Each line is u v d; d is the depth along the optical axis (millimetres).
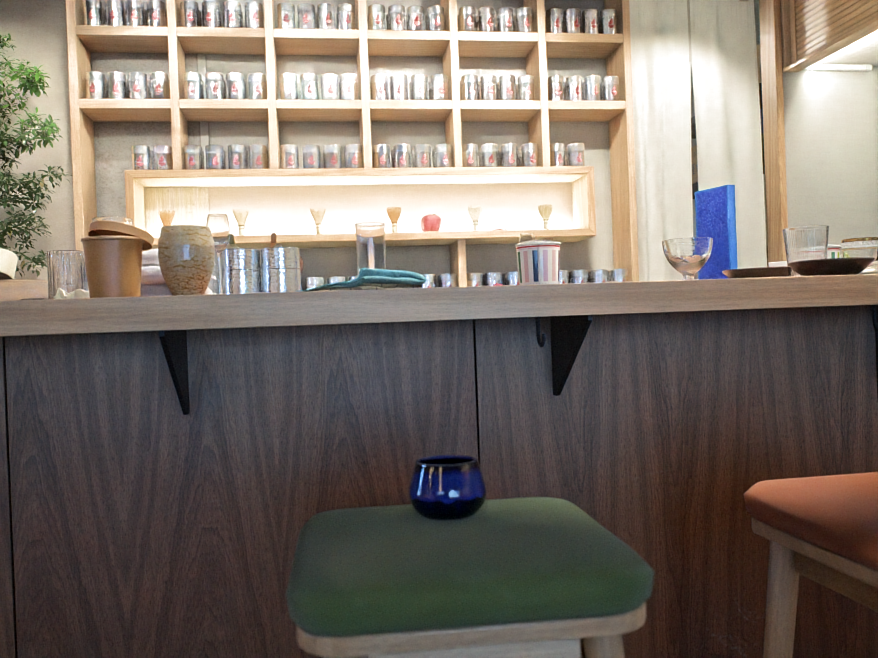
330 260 3393
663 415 1512
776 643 1069
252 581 1403
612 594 736
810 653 1556
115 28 3068
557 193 3477
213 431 1393
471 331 1459
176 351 1278
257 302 1163
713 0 3548
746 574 1537
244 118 3290
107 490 1367
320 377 1419
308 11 3185
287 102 3162
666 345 1513
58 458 1356
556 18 3331
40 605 1352
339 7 3210
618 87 3387
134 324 1138
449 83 3315
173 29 3098
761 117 3954
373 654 720
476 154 3290
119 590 1370
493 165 3290
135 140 3274
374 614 712
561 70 3539
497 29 3331
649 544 1508
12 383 1345
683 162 3530
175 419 1384
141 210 3160
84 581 1362
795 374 1551
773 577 1071
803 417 1554
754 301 1275
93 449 1364
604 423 1495
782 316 1547
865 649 1573
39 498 1352
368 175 3158
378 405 1434
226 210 3275
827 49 3286
